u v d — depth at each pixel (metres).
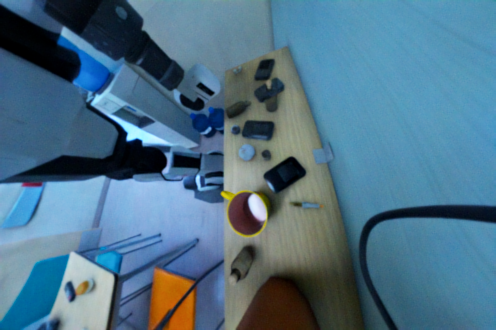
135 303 1.213
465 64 0.054
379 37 0.097
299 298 0.187
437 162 0.072
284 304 0.162
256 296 0.211
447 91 0.061
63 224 1.565
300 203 0.261
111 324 0.465
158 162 0.490
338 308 0.190
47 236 1.333
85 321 0.500
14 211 1.214
